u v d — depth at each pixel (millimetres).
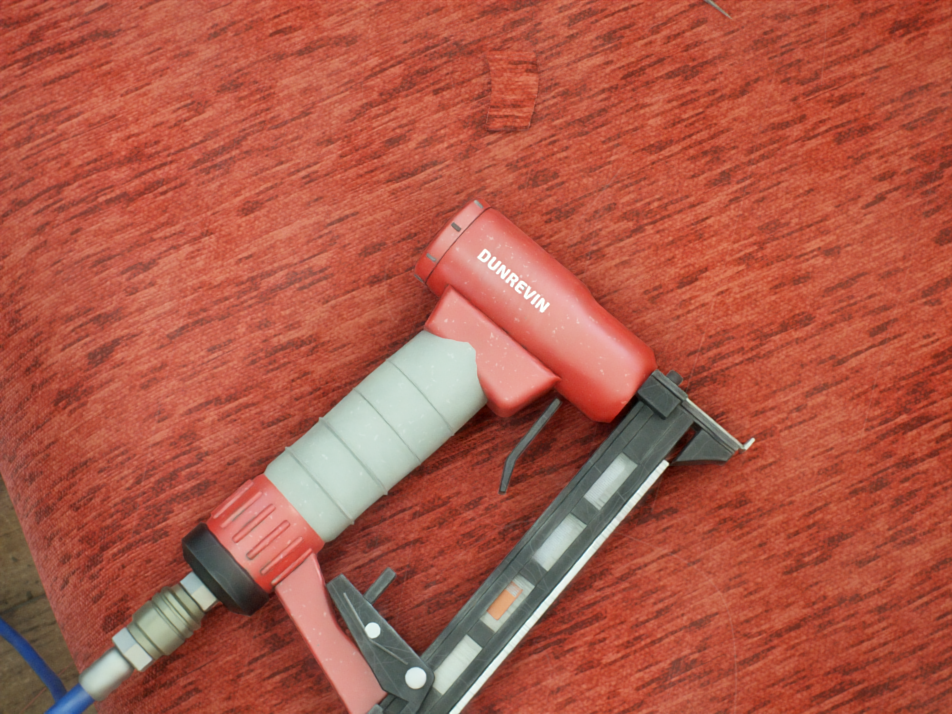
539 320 853
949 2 946
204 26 927
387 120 917
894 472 890
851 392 898
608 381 854
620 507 856
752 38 933
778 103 926
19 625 1626
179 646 879
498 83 919
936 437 895
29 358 912
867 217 918
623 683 865
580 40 928
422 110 918
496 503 881
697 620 871
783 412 894
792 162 921
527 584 855
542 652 867
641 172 915
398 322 897
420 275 870
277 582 845
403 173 912
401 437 846
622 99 922
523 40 927
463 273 857
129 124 916
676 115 922
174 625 841
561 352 856
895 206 920
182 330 896
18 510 948
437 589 873
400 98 919
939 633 875
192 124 917
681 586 874
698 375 896
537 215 909
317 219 907
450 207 909
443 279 861
